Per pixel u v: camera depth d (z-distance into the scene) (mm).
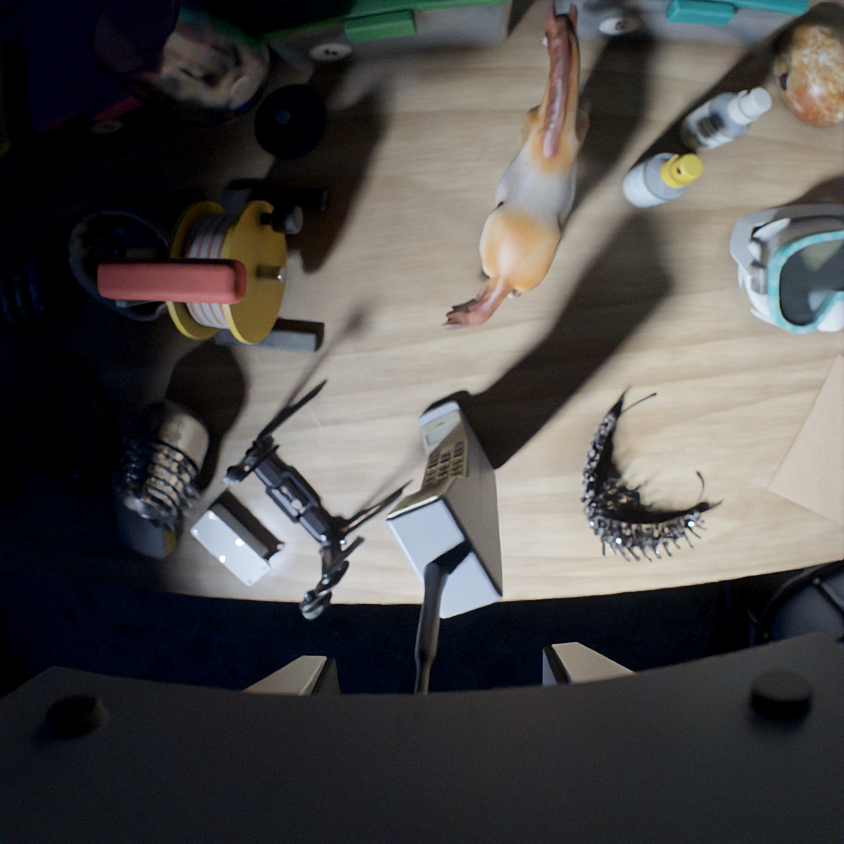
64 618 1749
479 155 379
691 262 383
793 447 421
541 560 497
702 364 411
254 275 351
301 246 423
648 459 447
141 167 412
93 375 494
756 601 1043
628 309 405
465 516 292
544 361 431
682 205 368
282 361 461
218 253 316
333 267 426
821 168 332
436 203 397
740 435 427
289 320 447
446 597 293
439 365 444
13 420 433
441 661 1511
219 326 363
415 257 415
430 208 399
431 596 257
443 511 273
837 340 381
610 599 1358
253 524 527
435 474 382
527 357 432
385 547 515
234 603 1542
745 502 448
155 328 466
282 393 472
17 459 446
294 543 528
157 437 416
